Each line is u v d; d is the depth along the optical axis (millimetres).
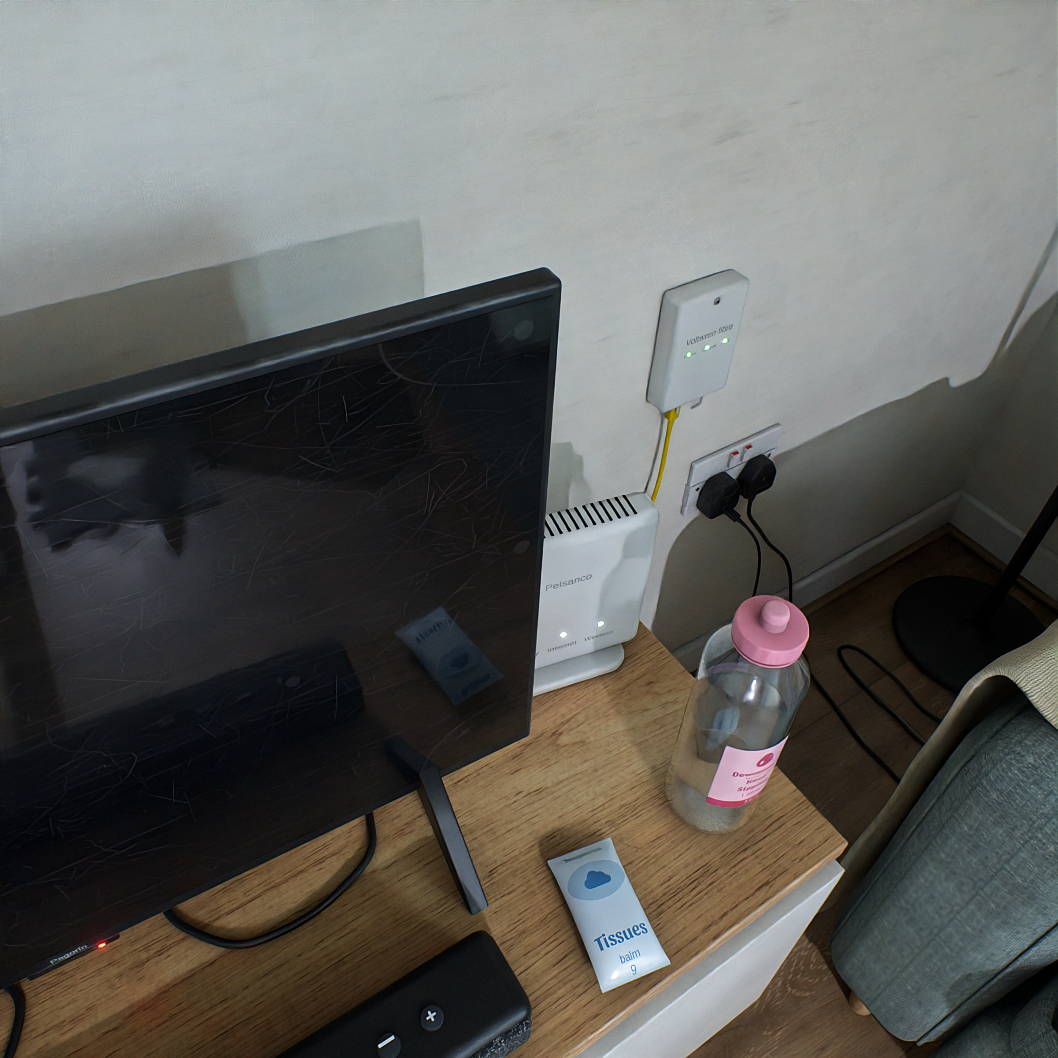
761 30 716
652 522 752
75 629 431
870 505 1468
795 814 768
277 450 423
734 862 736
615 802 769
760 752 656
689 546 1197
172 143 520
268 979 661
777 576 1432
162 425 383
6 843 505
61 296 538
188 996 651
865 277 1030
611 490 1006
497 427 488
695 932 696
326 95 553
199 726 524
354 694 581
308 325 648
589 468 956
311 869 719
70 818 519
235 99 524
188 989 654
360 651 555
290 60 528
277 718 557
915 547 1650
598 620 822
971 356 1330
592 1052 657
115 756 504
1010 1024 828
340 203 603
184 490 411
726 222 836
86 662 448
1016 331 1366
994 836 700
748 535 1278
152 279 563
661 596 1242
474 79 602
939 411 1389
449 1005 605
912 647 1484
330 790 642
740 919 704
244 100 528
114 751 501
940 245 1081
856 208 937
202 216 556
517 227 700
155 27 479
